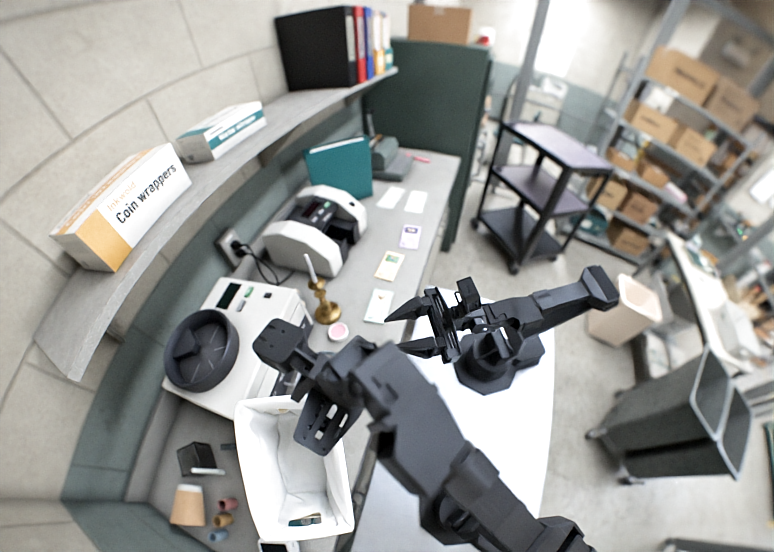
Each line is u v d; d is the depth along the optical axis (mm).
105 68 173
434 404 206
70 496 307
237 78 464
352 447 674
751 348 856
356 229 920
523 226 2111
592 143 3481
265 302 628
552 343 828
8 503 163
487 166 2933
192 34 270
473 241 2255
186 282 635
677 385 940
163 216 337
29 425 229
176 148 425
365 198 1116
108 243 254
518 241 2016
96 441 398
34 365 240
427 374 775
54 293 263
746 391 915
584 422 1583
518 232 2068
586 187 1973
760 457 1313
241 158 423
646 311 1551
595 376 1728
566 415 1606
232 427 679
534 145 1260
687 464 851
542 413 727
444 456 194
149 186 291
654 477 1104
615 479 1403
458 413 728
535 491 633
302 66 580
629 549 1176
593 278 496
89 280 280
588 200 1895
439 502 571
